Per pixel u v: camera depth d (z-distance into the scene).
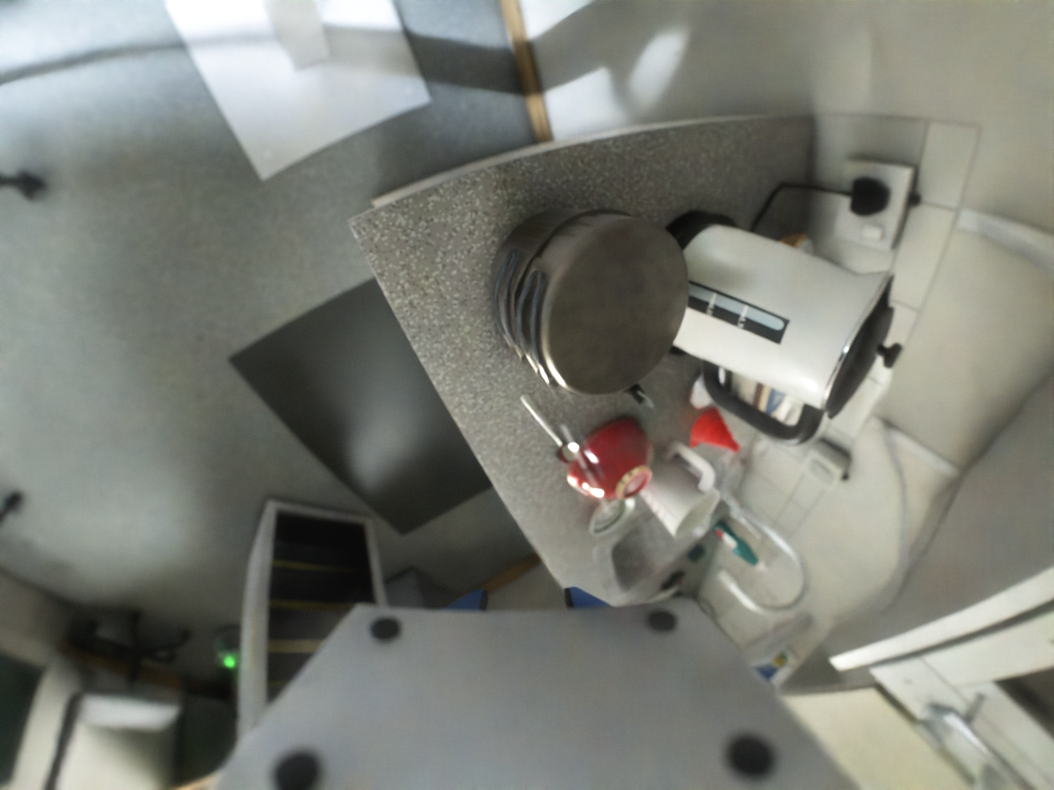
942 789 0.211
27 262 0.404
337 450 1.218
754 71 0.377
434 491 1.580
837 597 0.744
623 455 0.425
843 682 0.421
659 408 0.497
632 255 0.206
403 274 0.237
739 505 0.869
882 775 0.335
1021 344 0.242
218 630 1.316
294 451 1.128
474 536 1.926
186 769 0.957
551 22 0.629
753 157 0.333
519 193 0.245
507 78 0.839
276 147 0.657
